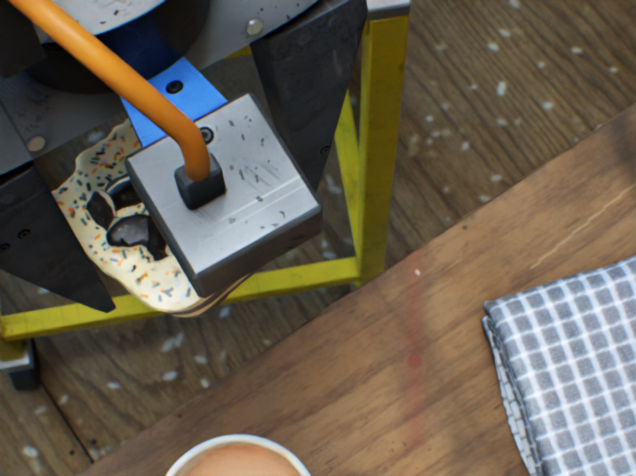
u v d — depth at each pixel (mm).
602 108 1767
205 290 400
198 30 420
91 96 432
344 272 1505
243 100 400
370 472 798
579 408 739
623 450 738
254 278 1502
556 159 843
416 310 820
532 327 750
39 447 1660
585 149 844
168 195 392
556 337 747
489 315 776
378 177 1182
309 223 398
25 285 1706
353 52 491
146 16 395
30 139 433
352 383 810
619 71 1778
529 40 1787
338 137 1540
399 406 807
